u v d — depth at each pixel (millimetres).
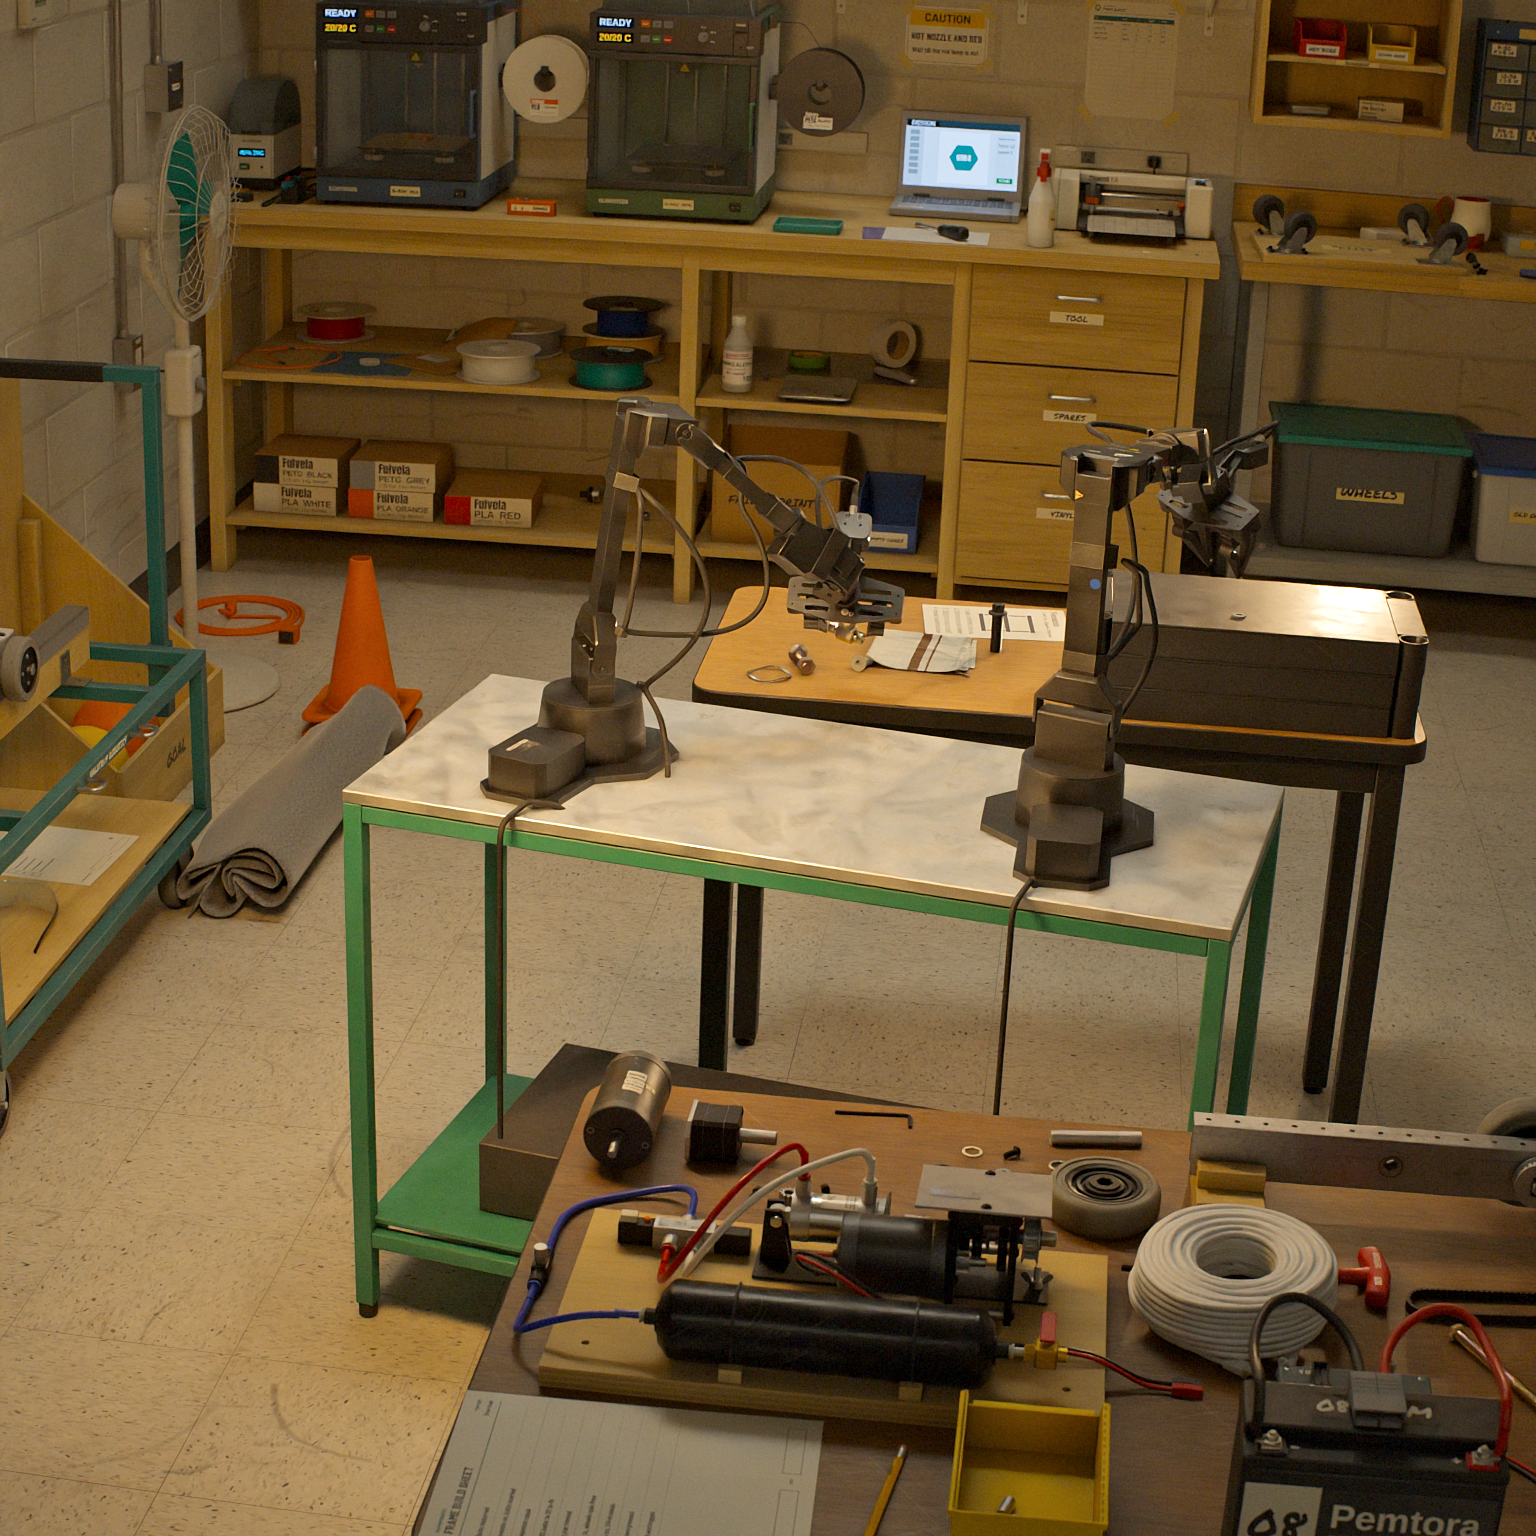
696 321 6203
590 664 3317
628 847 3174
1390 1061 4327
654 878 4920
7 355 5277
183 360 5491
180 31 6103
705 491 6877
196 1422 3285
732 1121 2439
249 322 6853
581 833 3182
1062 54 6472
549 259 6197
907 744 3479
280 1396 3348
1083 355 6095
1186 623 3557
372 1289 3508
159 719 5476
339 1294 3577
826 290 6754
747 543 6447
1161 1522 1964
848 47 6533
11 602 5333
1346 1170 2358
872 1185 2221
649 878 4920
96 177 5669
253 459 6996
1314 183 6503
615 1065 2501
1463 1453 1787
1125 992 4540
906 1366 2064
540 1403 2083
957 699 3651
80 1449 3217
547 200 6400
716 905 3786
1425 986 4597
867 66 6543
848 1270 2157
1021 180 6500
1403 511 6312
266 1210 3773
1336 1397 1828
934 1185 2198
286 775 4988
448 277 6865
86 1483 3153
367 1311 3522
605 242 6167
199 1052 4213
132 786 4937
